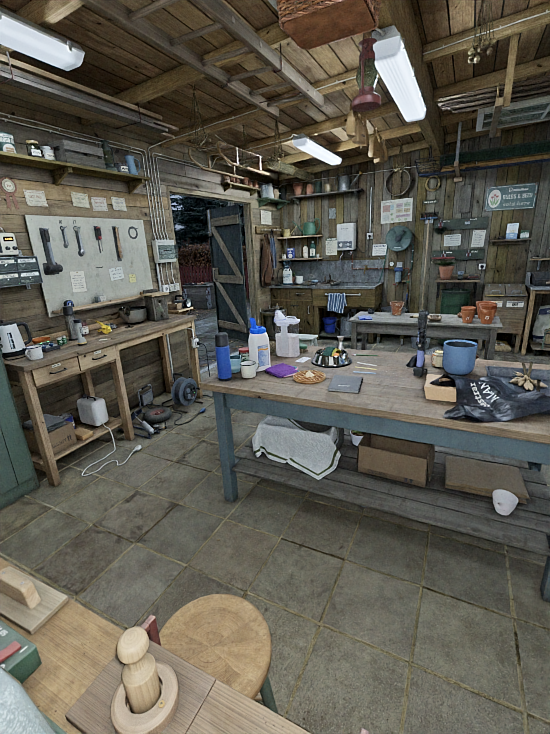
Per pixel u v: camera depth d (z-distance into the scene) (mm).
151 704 519
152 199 3658
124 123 2731
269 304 6112
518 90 2488
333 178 5625
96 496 2403
